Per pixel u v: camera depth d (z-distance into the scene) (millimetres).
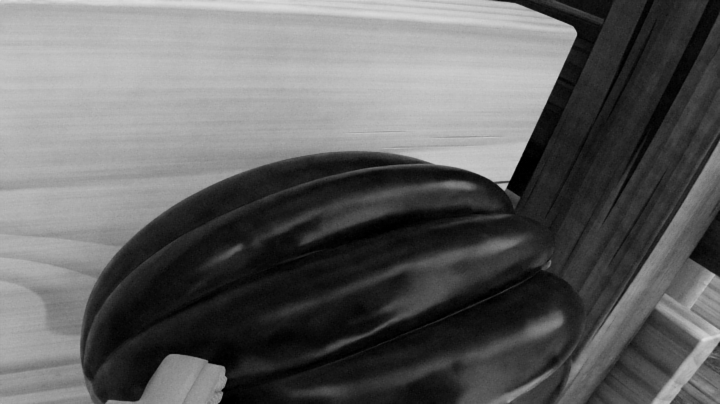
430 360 170
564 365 210
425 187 193
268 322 164
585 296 313
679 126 270
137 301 176
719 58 254
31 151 201
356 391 166
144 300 175
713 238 299
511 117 277
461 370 170
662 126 276
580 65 343
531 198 332
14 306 231
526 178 425
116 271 191
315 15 215
